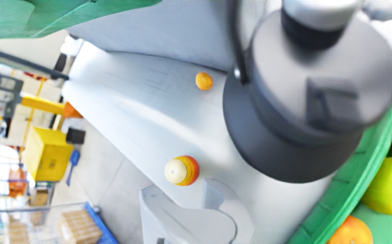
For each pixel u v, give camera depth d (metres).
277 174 0.074
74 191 2.156
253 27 0.171
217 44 0.194
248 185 0.209
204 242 0.078
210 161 0.269
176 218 0.108
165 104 0.364
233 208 0.100
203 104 0.296
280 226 0.148
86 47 0.741
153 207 0.128
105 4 0.111
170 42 0.276
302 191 0.135
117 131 0.468
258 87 0.056
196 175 0.256
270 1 0.176
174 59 0.361
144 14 0.216
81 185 2.048
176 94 0.346
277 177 0.075
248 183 0.210
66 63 1.802
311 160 0.052
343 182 0.069
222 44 0.187
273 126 0.064
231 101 0.104
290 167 0.065
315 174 0.051
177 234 0.091
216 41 0.188
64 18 0.165
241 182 0.220
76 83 0.733
